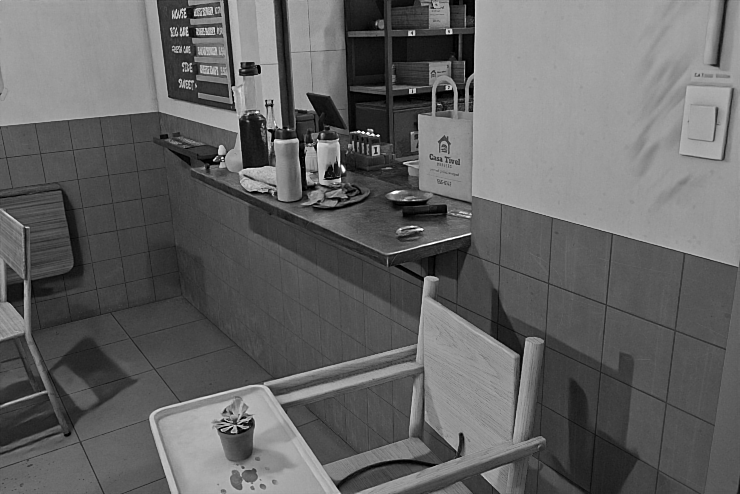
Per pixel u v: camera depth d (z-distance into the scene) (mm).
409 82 4109
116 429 2584
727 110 1056
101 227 3536
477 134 1554
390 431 2168
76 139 3363
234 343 3265
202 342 3286
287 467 1113
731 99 1054
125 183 3550
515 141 1458
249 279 2940
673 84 1131
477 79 1518
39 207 3253
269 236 2666
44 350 3254
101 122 3410
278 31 2660
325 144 2142
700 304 1170
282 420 1242
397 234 1630
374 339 2136
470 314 1707
